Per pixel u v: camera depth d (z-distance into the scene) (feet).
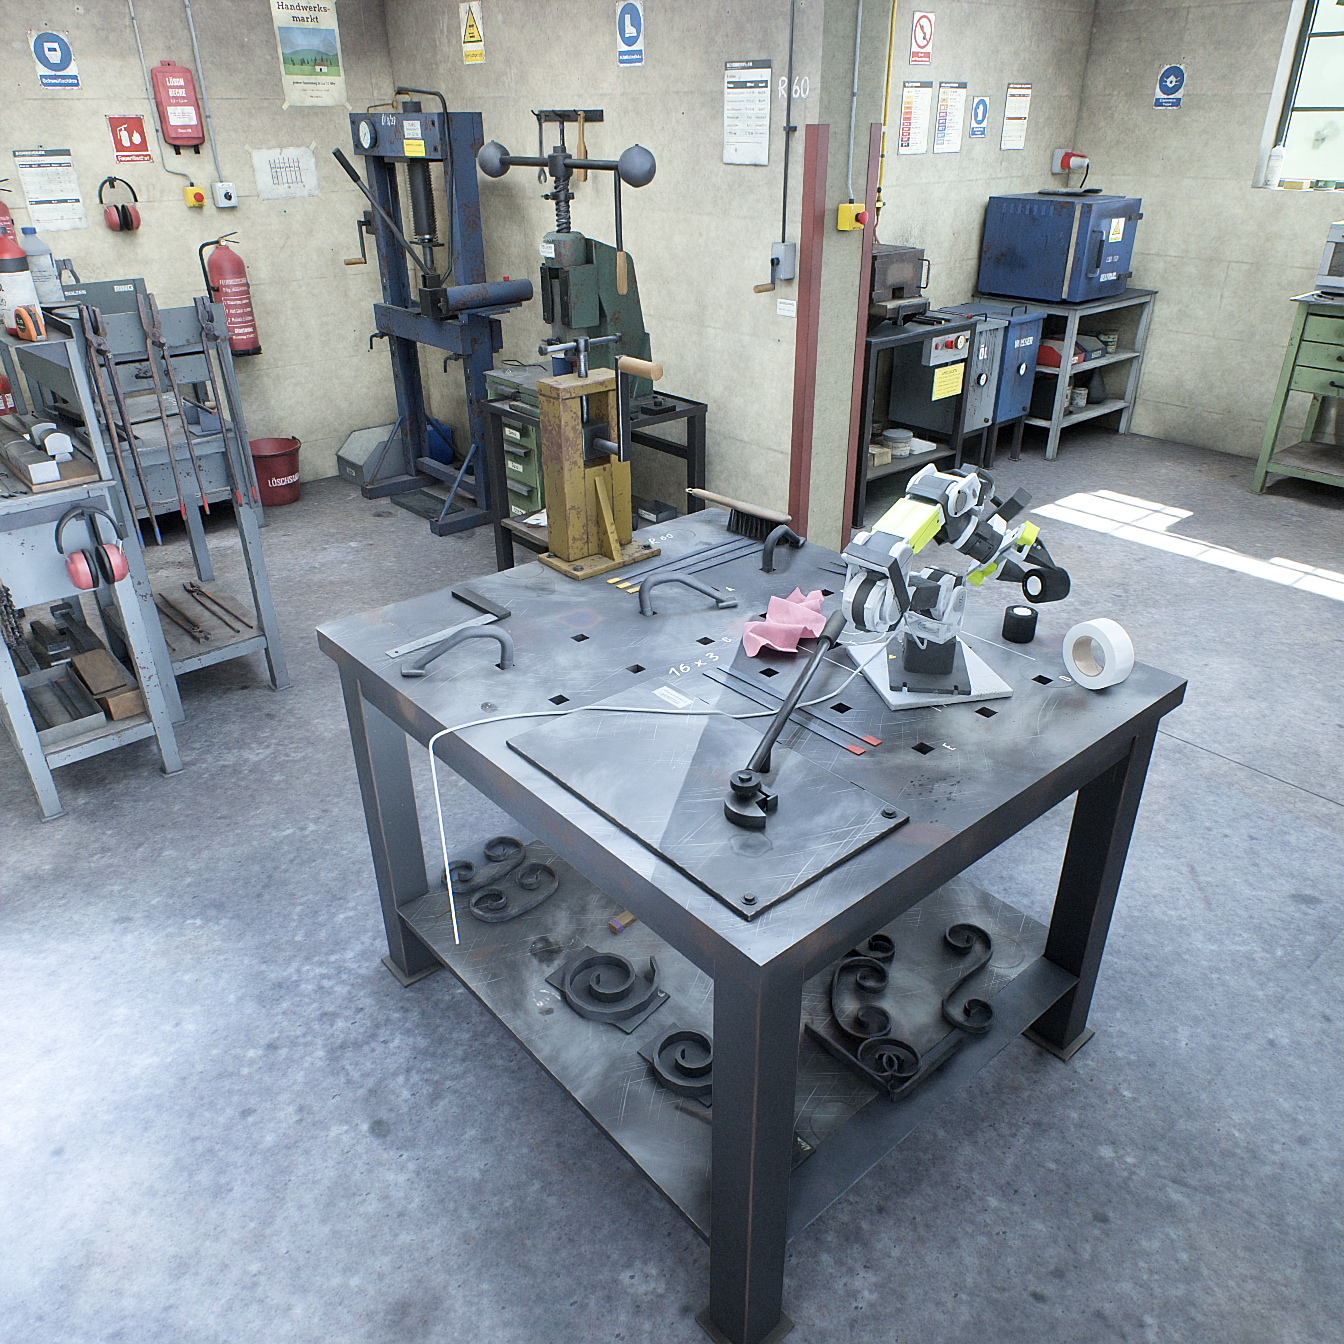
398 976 7.457
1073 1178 6.050
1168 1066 6.752
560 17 12.954
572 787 4.790
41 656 10.652
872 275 14.105
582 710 5.403
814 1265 5.605
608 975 6.539
